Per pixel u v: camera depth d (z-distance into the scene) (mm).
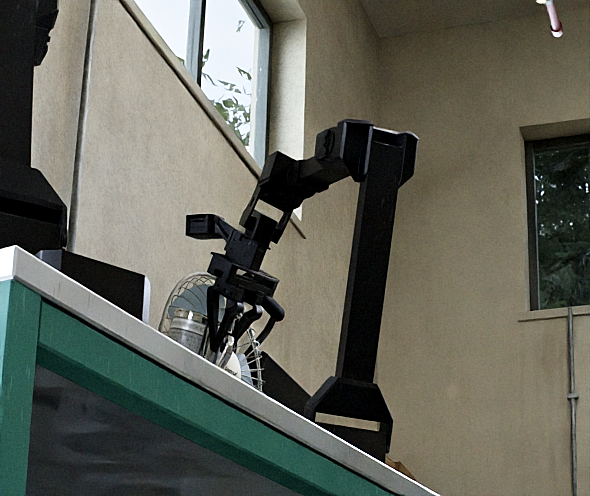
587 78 5197
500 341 4973
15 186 1015
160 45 3316
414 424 4985
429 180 5294
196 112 3545
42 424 893
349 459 962
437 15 5416
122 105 3101
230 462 961
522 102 5263
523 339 4943
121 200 3056
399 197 5316
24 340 652
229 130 3742
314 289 4419
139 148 3175
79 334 696
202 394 798
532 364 4899
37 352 676
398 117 5436
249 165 3888
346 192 4892
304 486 913
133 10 3173
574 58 5245
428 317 5106
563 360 4862
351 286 1480
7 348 640
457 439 4907
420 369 5049
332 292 4614
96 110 2966
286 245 4177
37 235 995
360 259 1478
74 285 696
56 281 683
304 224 4373
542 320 4941
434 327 5085
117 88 3082
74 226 2758
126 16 3160
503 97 5300
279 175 1733
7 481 625
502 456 4824
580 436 4745
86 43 2906
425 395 5007
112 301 824
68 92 2840
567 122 5183
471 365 4982
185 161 3445
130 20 3180
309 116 4529
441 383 5001
